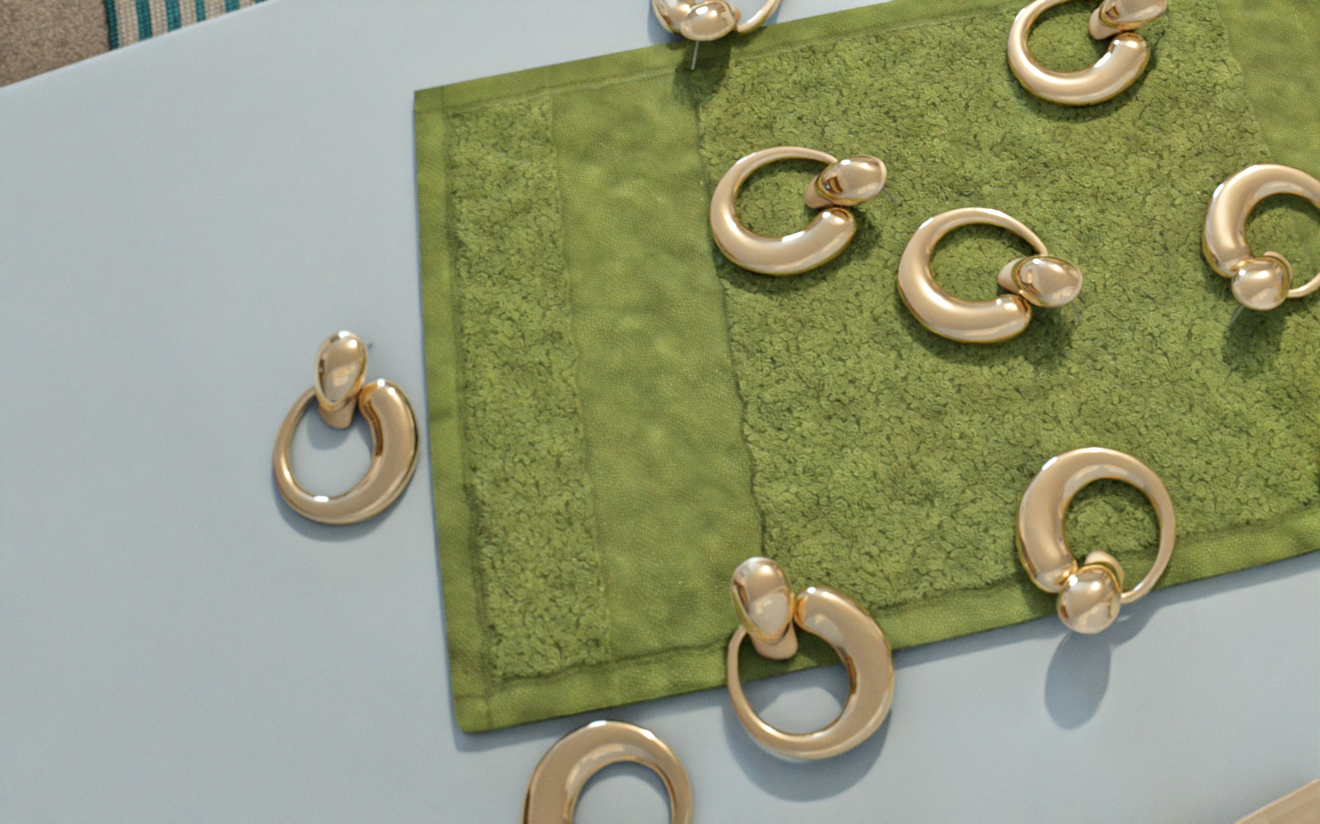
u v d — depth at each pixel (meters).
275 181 0.463
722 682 0.382
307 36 0.493
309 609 0.391
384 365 0.431
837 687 0.386
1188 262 0.452
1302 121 0.479
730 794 0.370
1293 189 0.461
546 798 0.362
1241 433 0.423
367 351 0.434
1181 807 0.371
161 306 0.438
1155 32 0.496
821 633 0.385
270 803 0.362
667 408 0.423
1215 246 0.447
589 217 0.455
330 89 0.482
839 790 0.372
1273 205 0.463
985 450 0.419
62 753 0.365
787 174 0.465
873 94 0.481
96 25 1.230
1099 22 0.492
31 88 0.479
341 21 0.497
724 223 0.450
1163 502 0.407
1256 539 0.406
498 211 0.456
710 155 0.468
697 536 0.403
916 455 0.418
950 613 0.394
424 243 0.449
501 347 0.432
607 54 0.487
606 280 0.444
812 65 0.487
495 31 0.496
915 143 0.472
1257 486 0.414
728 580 0.397
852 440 0.420
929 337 0.437
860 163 0.451
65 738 0.367
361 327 0.438
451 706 0.379
